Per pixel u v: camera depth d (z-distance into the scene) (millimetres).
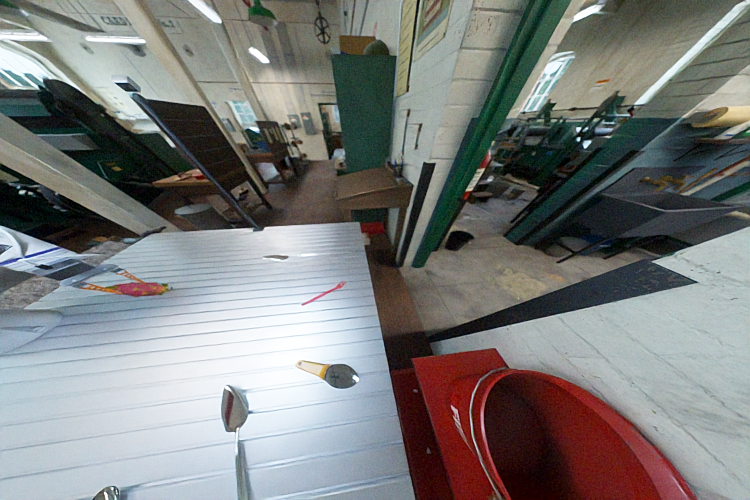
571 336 343
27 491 277
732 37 840
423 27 697
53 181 1143
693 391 219
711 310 200
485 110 651
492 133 726
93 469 294
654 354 245
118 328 499
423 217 1179
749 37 806
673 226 1357
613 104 3374
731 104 959
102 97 5085
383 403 362
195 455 306
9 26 3820
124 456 313
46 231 2397
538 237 2028
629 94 3266
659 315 236
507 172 4999
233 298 583
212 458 304
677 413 233
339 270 692
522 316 440
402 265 1788
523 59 535
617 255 1979
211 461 301
